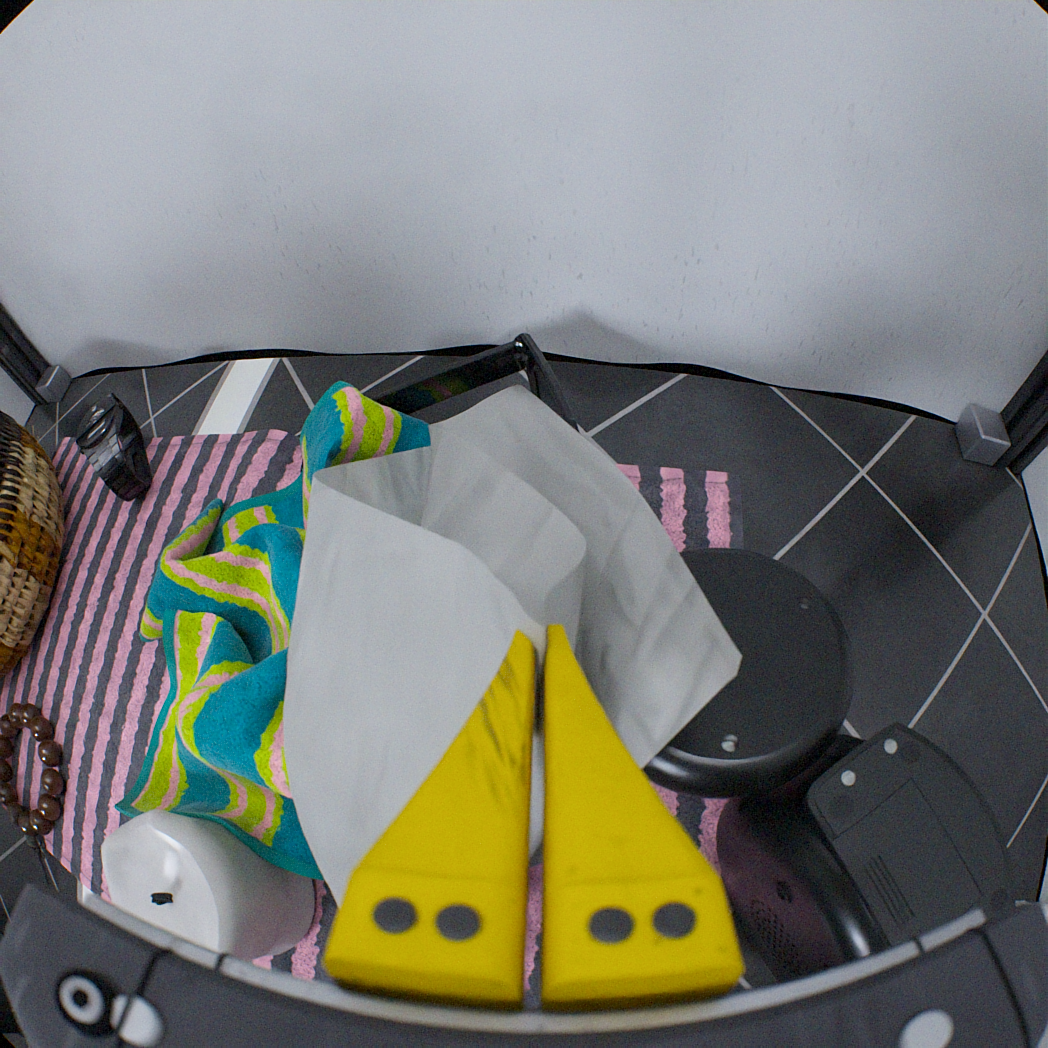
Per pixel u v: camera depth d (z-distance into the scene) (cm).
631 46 14.0
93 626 25.5
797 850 11.1
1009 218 14.6
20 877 17.6
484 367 25.1
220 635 20.3
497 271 27.0
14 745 21.8
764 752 12.2
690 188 20.1
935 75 10.2
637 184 20.2
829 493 26.4
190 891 13.3
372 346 32.5
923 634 22.5
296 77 15.5
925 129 12.9
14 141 13.0
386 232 24.4
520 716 7.8
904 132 13.5
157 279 27.8
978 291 19.3
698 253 23.5
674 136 17.7
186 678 21.7
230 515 25.8
